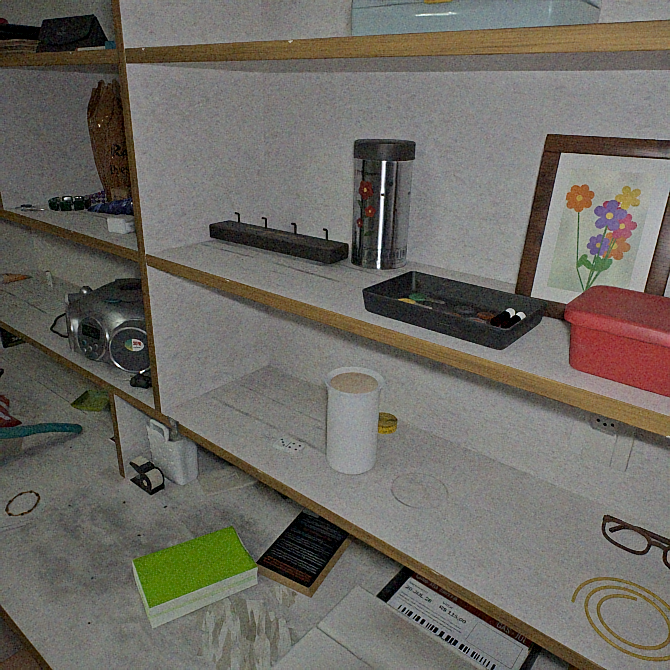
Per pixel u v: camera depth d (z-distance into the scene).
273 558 0.997
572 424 0.831
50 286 1.685
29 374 1.664
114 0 0.798
